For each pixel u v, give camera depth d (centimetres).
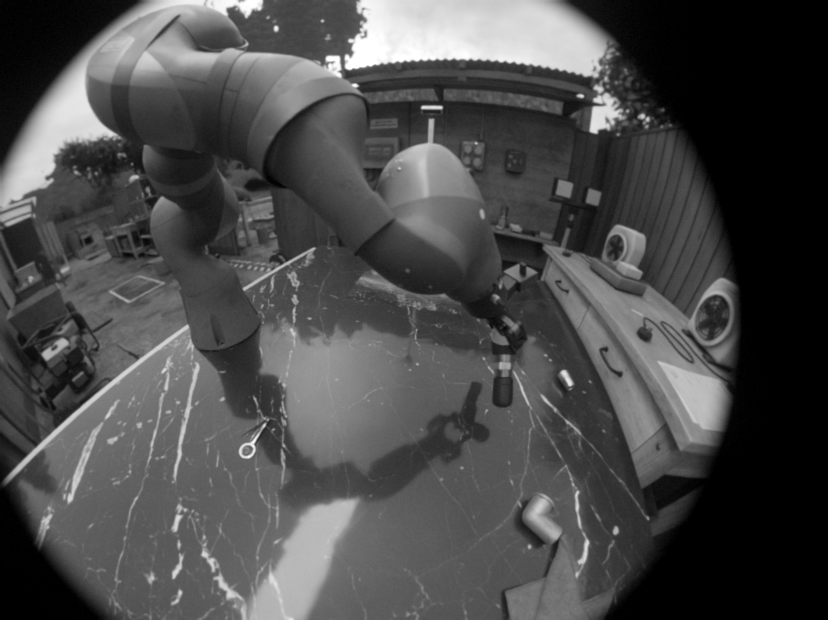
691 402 24.5
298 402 49.6
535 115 123.1
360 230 20.9
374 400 49.8
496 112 135.8
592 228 148.3
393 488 34.4
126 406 45.1
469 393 50.0
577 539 21.9
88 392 115.4
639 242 76.3
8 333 126.7
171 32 11.1
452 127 157.2
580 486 28.8
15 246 269.4
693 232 49.7
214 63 12.8
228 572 22.5
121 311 244.0
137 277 348.2
